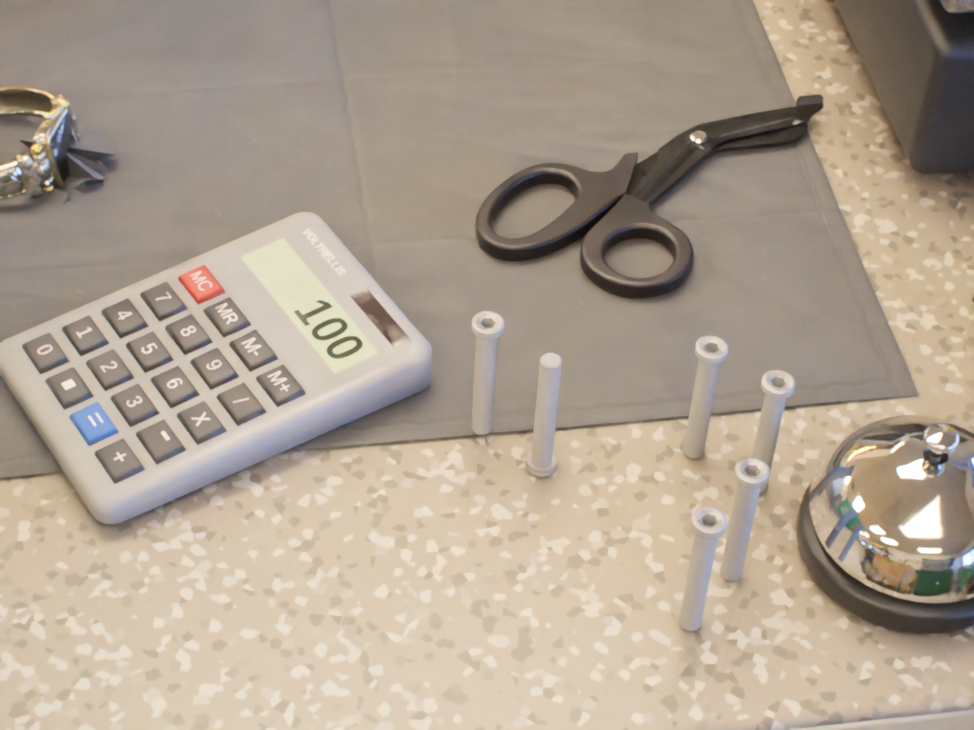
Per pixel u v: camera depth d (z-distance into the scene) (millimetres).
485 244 851
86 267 839
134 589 727
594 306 836
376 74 935
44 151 854
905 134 888
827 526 727
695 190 889
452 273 846
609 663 713
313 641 715
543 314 831
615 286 836
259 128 906
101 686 698
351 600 728
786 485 774
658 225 859
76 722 687
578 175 880
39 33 947
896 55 891
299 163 891
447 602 729
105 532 745
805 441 791
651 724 696
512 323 827
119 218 861
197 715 691
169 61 937
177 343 787
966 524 708
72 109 882
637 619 727
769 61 956
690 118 924
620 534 754
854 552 717
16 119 903
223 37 951
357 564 739
